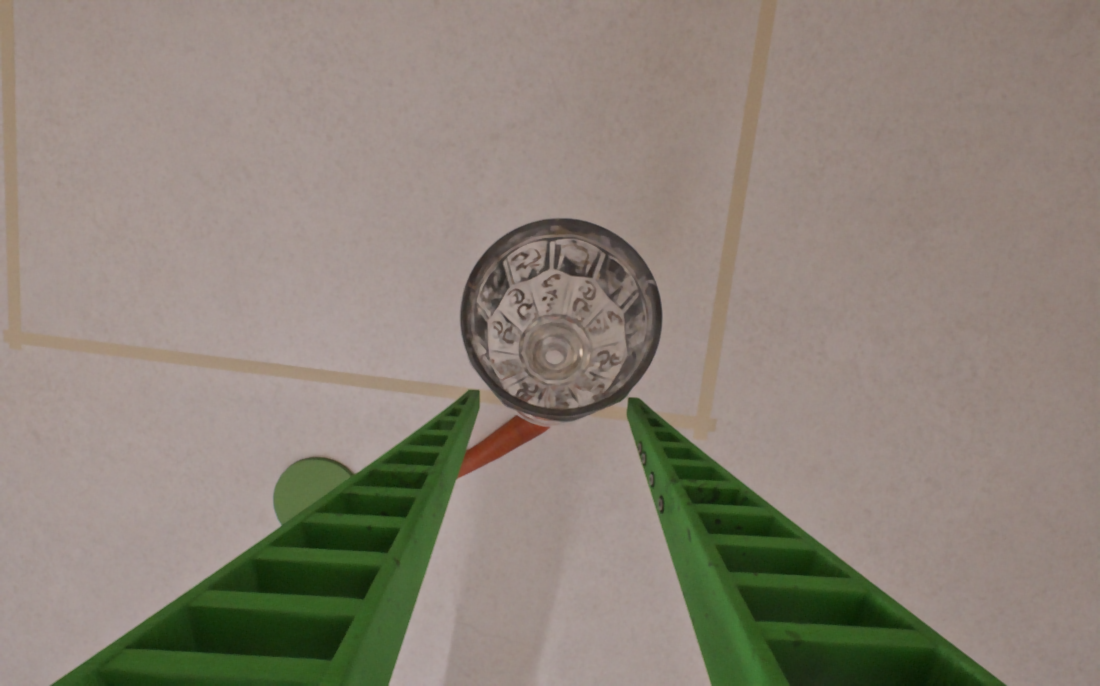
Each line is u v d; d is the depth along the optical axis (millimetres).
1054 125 382
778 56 387
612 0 389
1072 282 396
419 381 441
